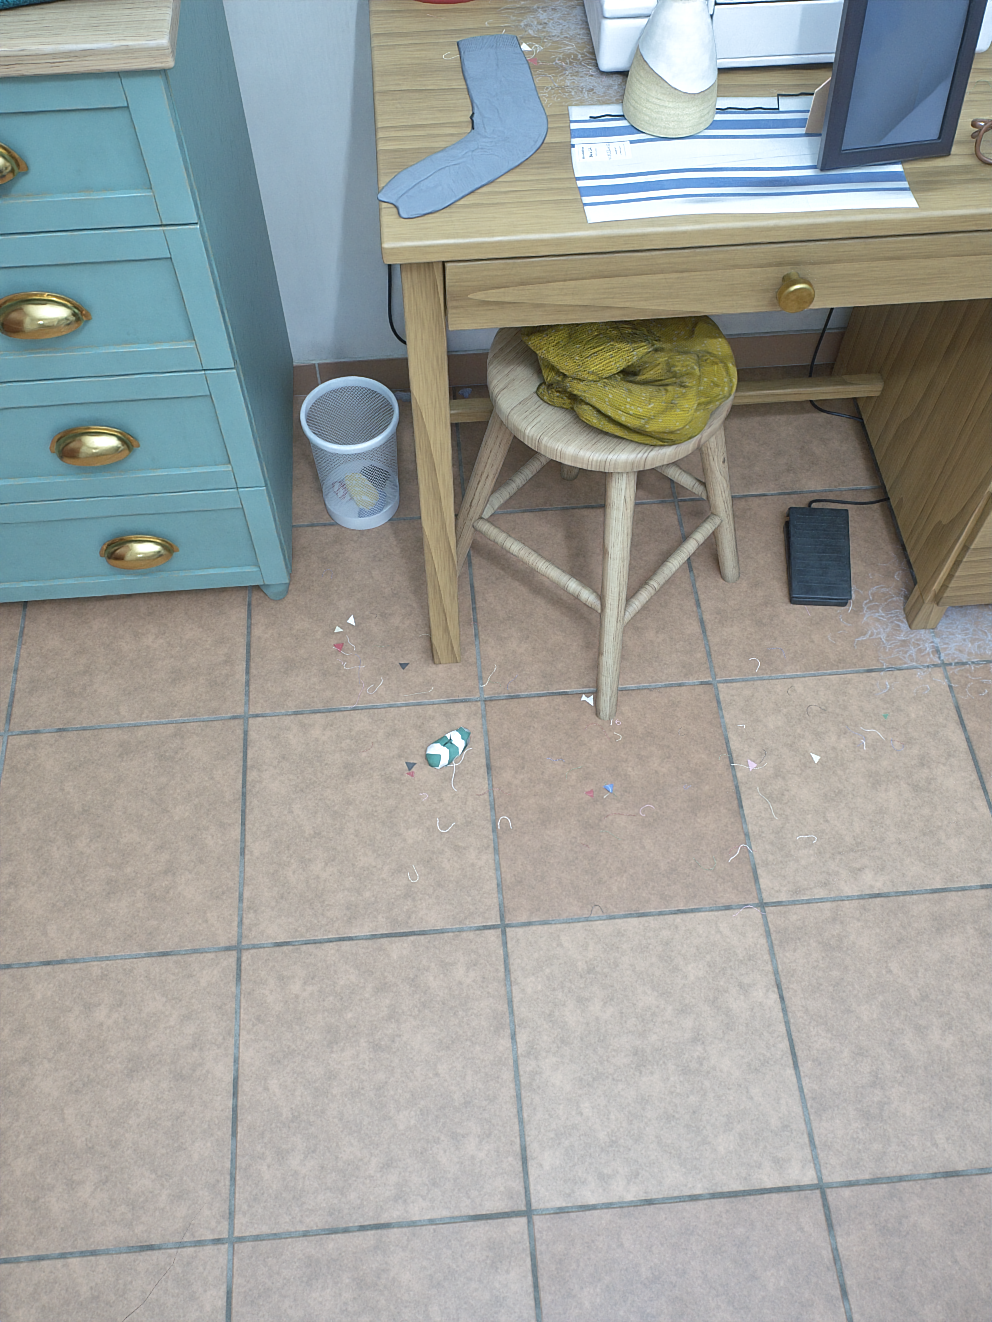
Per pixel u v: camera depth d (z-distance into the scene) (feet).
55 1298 4.156
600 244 3.446
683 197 3.487
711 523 5.281
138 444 4.538
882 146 3.496
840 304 3.756
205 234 3.841
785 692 5.443
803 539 5.712
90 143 3.492
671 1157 4.395
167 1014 4.676
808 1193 4.329
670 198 3.485
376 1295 4.159
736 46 3.724
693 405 4.123
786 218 3.441
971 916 4.880
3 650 5.574
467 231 3.414
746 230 3.447
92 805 5.153
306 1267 4.206
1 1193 4.335
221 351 4.184
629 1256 4.222
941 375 5.075
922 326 5.230
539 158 3.590
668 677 5.487
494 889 4.946
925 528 5.353
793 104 3.725
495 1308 4.137
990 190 3.505
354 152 5.226
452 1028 4.645
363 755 5.278
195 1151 4.410
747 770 5.234
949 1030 4.636
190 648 5.577
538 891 4.941
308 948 4.815
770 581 5.773
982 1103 4.493
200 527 5.045
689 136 3.640
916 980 4.741
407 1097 4.509
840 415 6.330
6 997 4.713
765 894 4.932
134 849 5.044
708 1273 4.193
